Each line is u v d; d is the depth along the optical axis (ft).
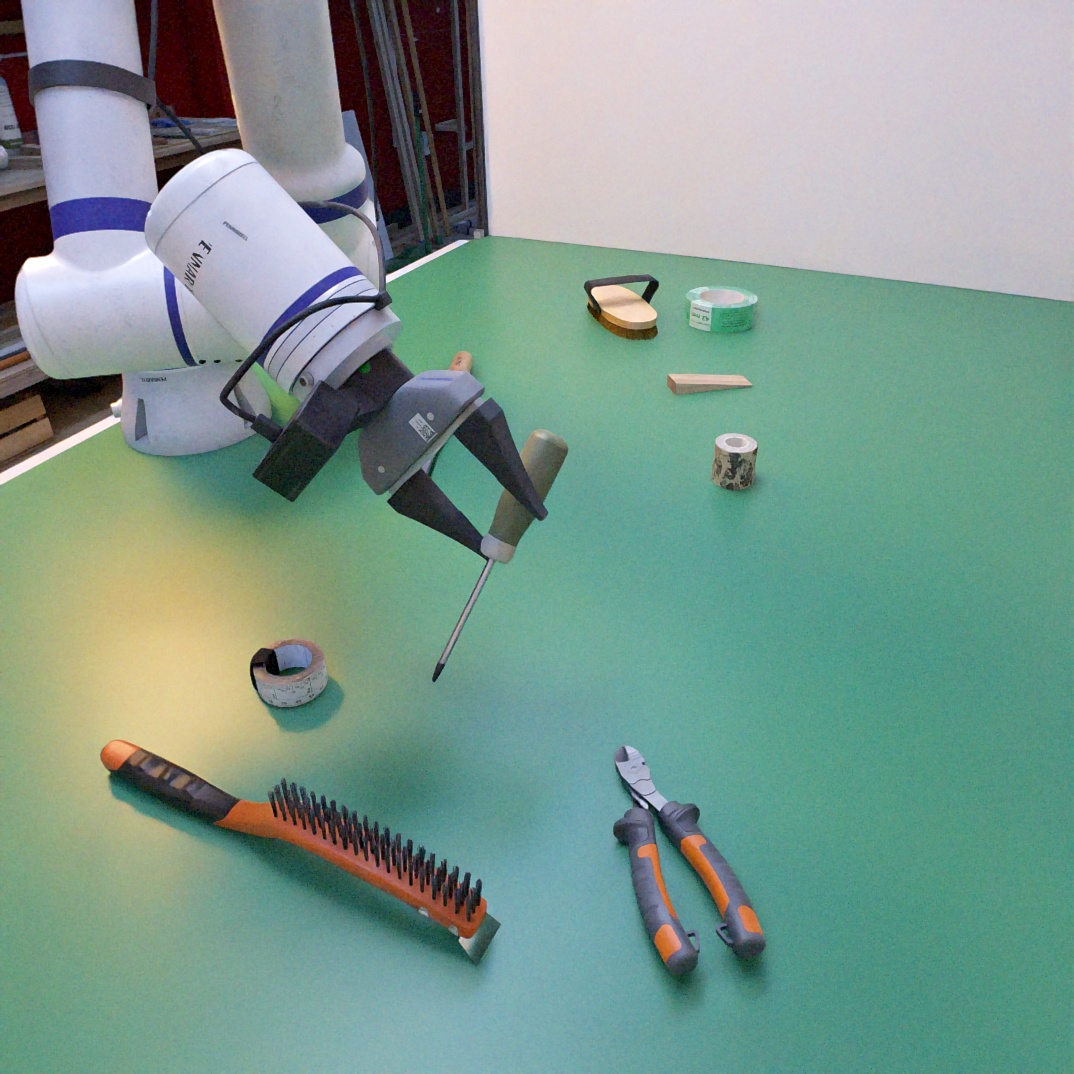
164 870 1.932
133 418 3.612
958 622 2.618
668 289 5.377
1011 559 2.889
